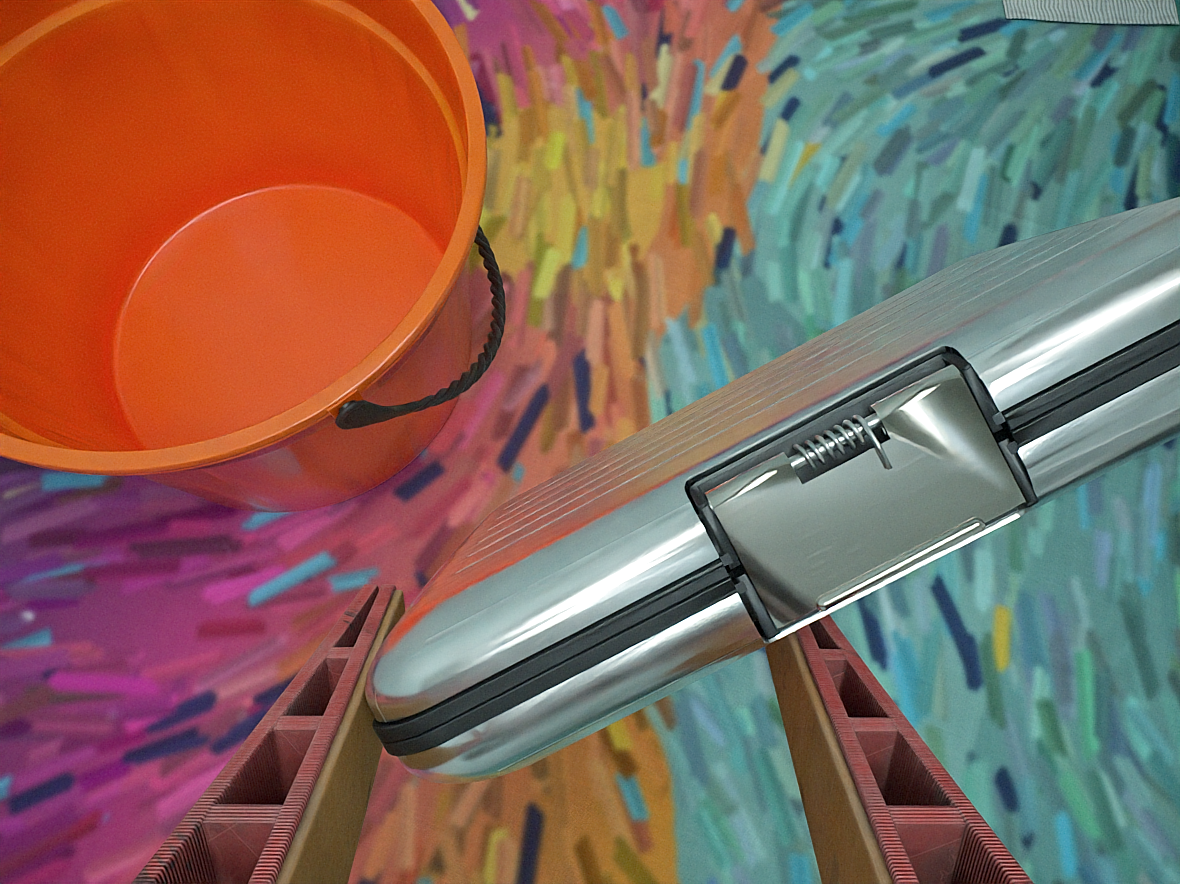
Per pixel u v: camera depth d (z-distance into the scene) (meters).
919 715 0.357
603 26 0.444
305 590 0.361
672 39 0.443
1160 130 0.441
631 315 0.401
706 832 0.342
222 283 0.393
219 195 0.400
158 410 0.376
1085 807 0.350
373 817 0.338
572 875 0.335
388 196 0.401
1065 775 0.353
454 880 0.333
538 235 0.410
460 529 0.370
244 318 0.389
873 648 0.364
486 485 0.376
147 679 0.348
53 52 0.303
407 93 0.318
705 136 0.429
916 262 0.414
